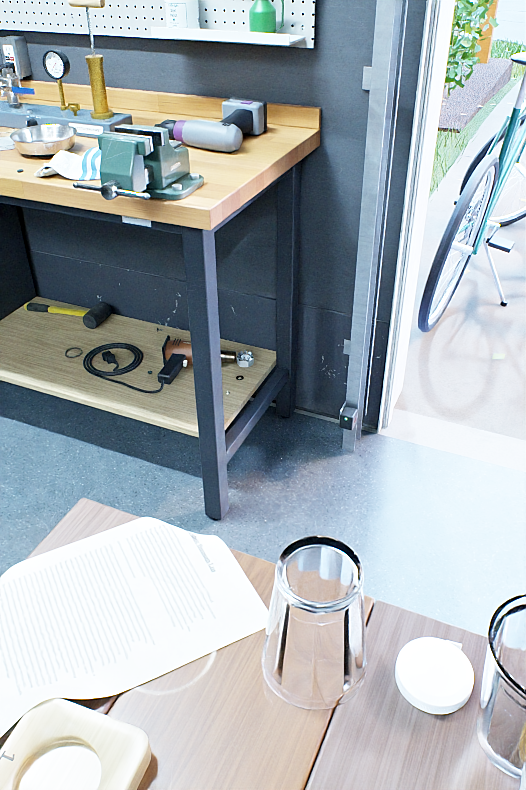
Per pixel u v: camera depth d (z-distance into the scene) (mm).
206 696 456
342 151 1723
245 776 413
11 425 2189
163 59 1785
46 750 417
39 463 2039
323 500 1903
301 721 441
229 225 1981
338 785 409
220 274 2090
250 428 1892
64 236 2270
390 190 1727
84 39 1847
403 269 1837
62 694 443
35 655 481
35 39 1909
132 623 501
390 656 479
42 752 416
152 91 1841
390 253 1821
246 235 1976
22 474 2000
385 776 413
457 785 408
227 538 1792
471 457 2043
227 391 1950
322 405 2203
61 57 1638
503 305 2792
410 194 1713
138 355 2100
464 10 5373
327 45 1598
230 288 2104
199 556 553
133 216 1344
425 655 465
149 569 543
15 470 2015
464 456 2047
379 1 1371
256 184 1430
